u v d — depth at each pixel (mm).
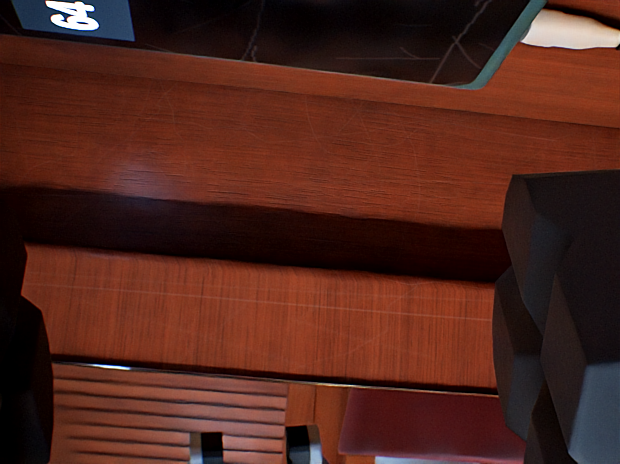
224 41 255
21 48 292
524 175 64
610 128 337
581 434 54
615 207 60
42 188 304
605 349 52
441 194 323
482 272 320
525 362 66
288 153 318
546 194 61
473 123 329
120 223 305
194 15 241
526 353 65
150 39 256
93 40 258
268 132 318
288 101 321
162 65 301
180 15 241
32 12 242
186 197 310
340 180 319
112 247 304
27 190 303
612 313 54
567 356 54
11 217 60
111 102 312
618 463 56
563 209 60
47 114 308
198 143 314
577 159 333
